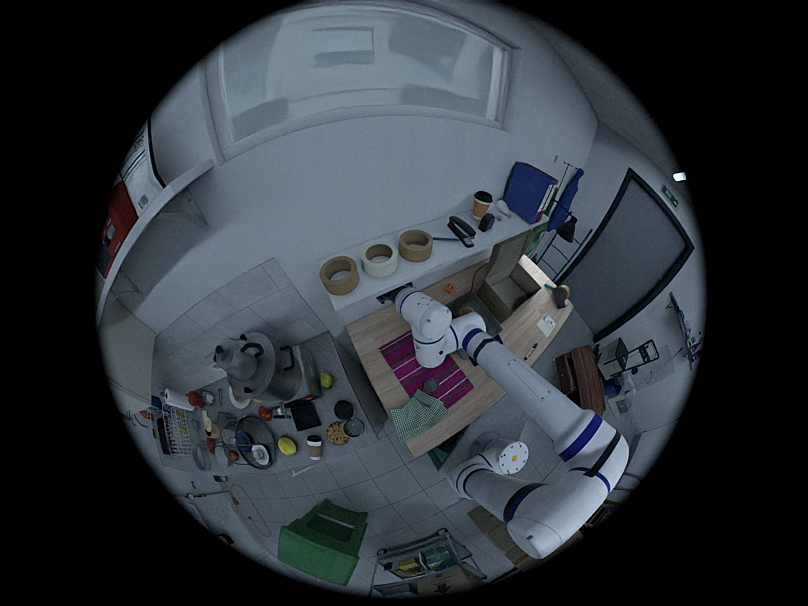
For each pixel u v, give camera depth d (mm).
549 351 1634
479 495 245
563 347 1639
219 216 271
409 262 541
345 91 256
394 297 588
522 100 343
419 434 626
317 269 583
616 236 1032
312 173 350
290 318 669
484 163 568
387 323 945
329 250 555
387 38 139
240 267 401
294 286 577
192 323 366
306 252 511
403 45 169
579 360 1205
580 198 1264
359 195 466
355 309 885
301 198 382
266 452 467
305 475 935
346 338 1065
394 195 523
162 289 223
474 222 685
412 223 653
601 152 691
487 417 774
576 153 763
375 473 1032
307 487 855
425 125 371
